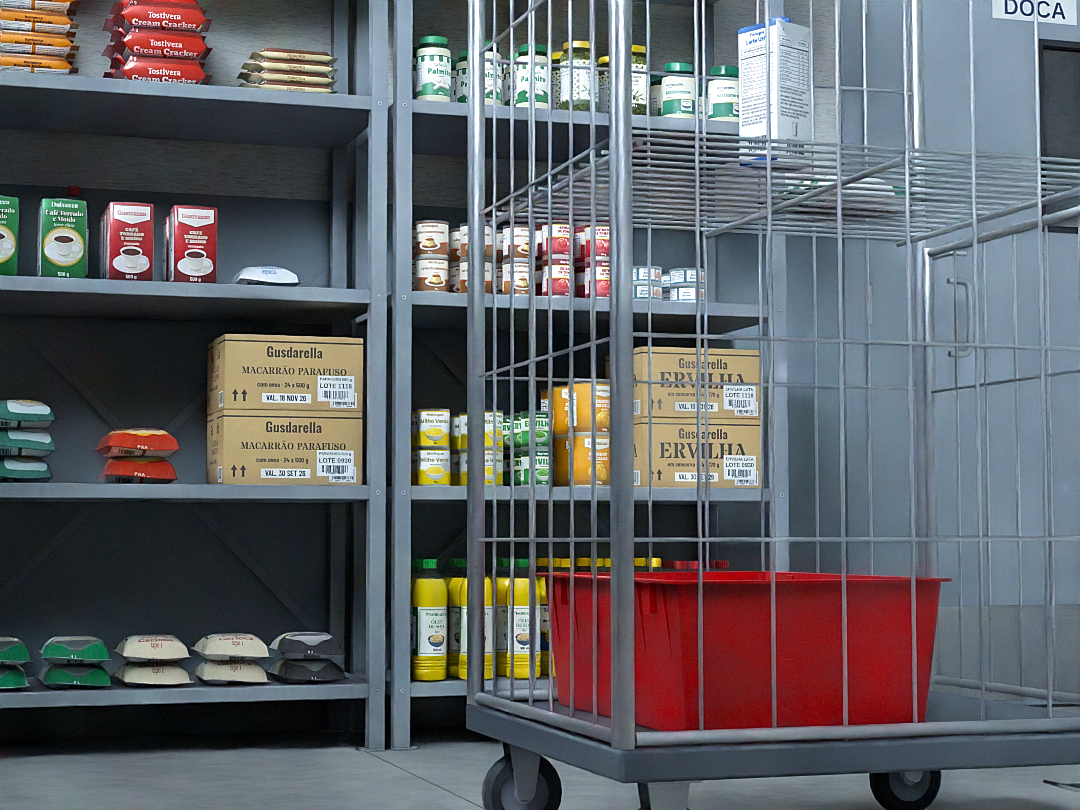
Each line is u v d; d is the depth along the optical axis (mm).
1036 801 3295
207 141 4538
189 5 4094
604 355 4803
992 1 5204
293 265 4580
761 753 2370
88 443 4408
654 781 2327
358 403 4172
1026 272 5182
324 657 4121
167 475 4030
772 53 2583
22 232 4396
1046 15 5252
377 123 4180
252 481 4091
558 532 4735
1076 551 5171
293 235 4585
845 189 2754
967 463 5089
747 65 2615
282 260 4573
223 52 4564
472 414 2977
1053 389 5183
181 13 4084
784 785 3511
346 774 3682
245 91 4100
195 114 4225
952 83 5152
